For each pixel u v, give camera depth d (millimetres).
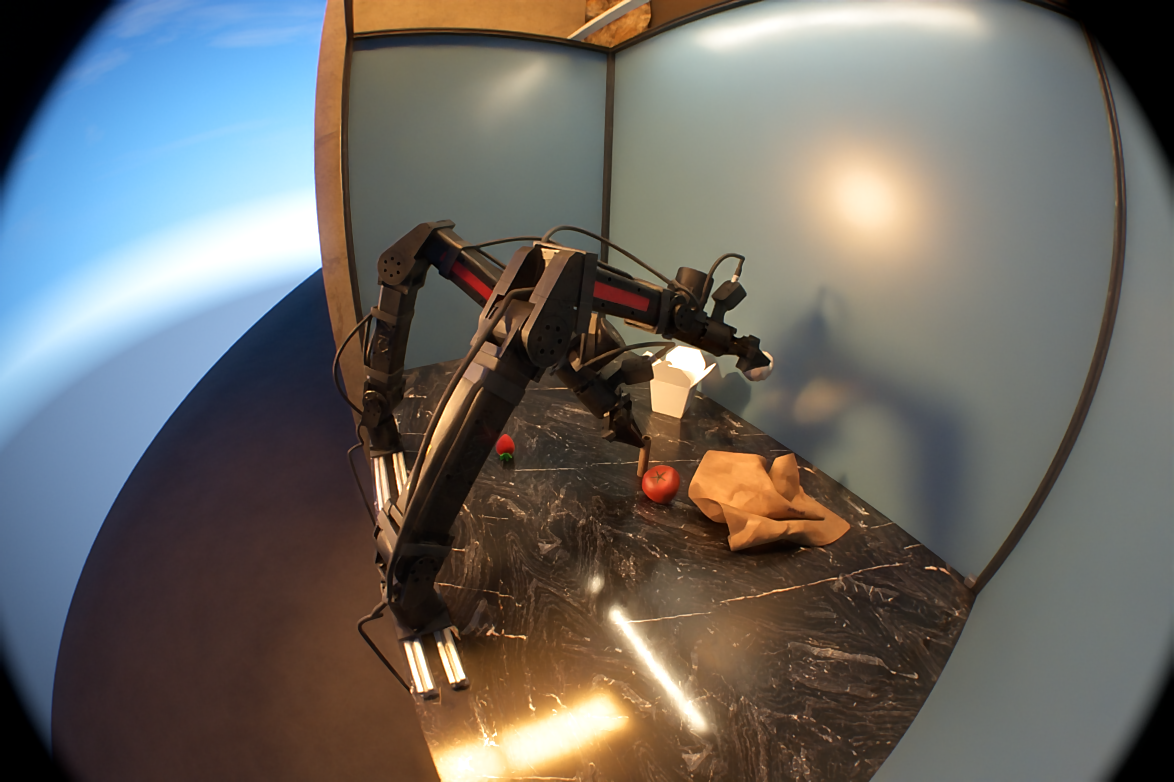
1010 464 363
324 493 1682
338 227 1100
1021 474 345
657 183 946
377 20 733
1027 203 238
